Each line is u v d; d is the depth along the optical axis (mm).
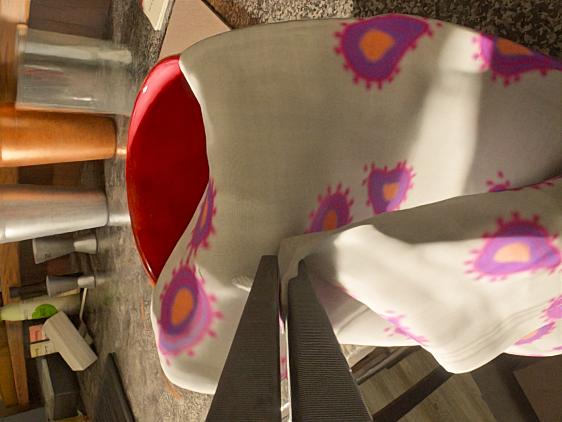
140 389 530
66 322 712
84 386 901
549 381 678
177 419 430
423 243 88
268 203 95
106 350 667
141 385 524
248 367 59
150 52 412
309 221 107
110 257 587
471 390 1051
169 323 109
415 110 125
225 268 95
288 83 99
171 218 163
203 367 106
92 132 494
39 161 468
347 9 200
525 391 715
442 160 141
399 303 104
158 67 123
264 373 58
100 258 638
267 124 95
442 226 88
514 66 119
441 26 113
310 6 220
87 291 747
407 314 107
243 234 94
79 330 802
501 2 139
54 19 506
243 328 68
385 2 181
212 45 100
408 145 131
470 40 116
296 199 101
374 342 127
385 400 1296
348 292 101
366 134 117
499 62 119
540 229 92
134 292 506
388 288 99
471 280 100
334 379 58
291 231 102
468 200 94
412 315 107
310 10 221
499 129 131
